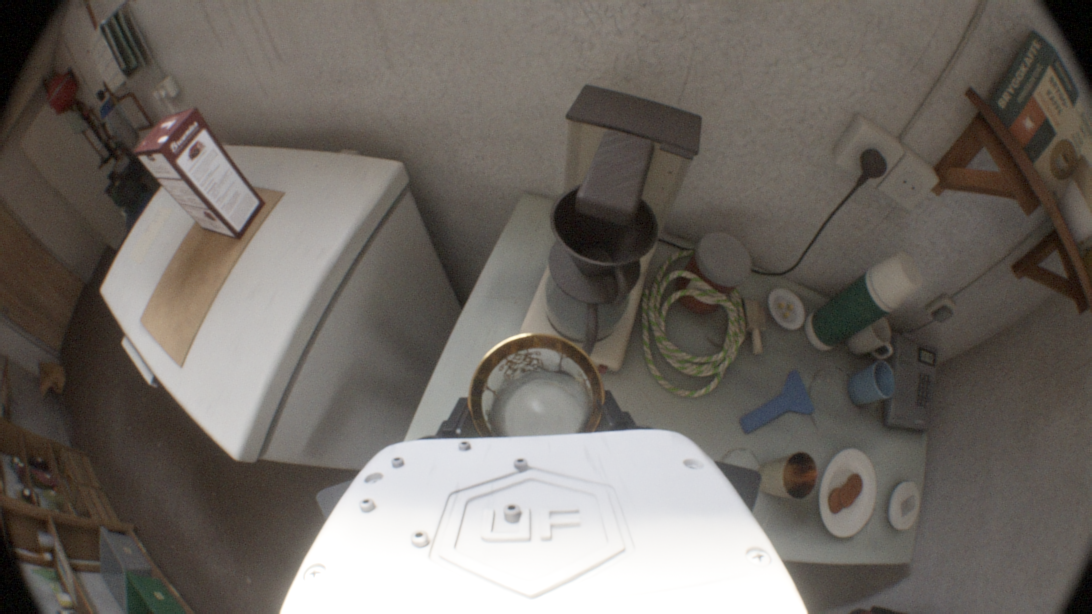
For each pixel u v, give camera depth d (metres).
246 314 0.483
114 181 1.178
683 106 0.451
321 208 0.574
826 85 0.314
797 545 0.457
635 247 0.408
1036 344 0.269
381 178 0.601
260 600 0.874
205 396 0.420
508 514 0.065
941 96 0.207
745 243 0.652
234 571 0.905
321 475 1.141
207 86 0.586
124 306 0.480
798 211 0.525
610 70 0.438
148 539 0.834
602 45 0.404
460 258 1.131
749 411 0.558
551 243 0.682
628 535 0.060
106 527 0.598
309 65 0.526
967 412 0.482
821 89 0.323
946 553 0.366
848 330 0.516
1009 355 0.364
